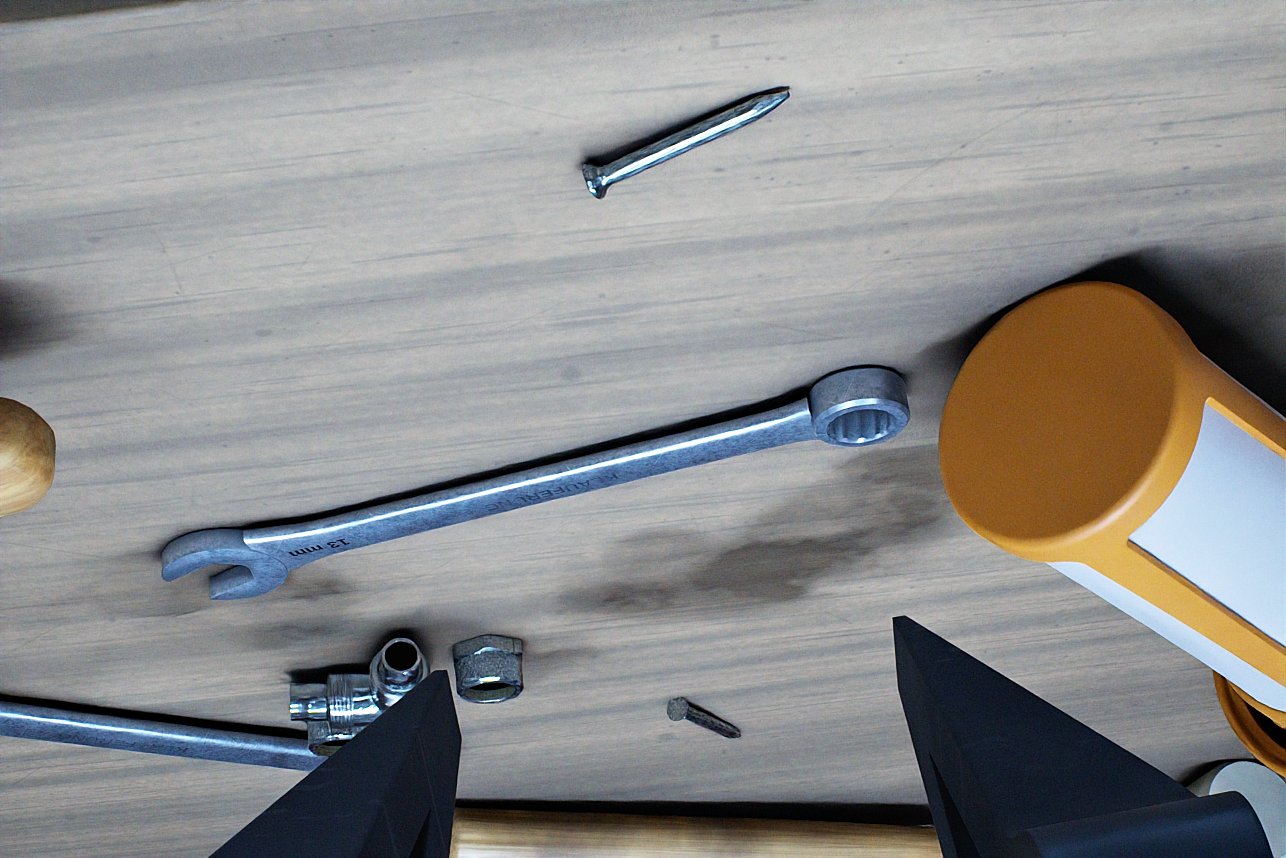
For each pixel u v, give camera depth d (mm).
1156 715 719
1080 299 462
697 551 569
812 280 458
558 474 511
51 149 391
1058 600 623
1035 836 194
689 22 379
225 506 520
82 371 460
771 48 388
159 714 630
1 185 399
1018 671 669
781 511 553
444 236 430
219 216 416
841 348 484
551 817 724
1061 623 639
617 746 690
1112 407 446
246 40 371
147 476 503
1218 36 397
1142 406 441
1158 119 419
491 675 598
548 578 574
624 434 509
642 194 424
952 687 240
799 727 692
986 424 467
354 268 436
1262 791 766
